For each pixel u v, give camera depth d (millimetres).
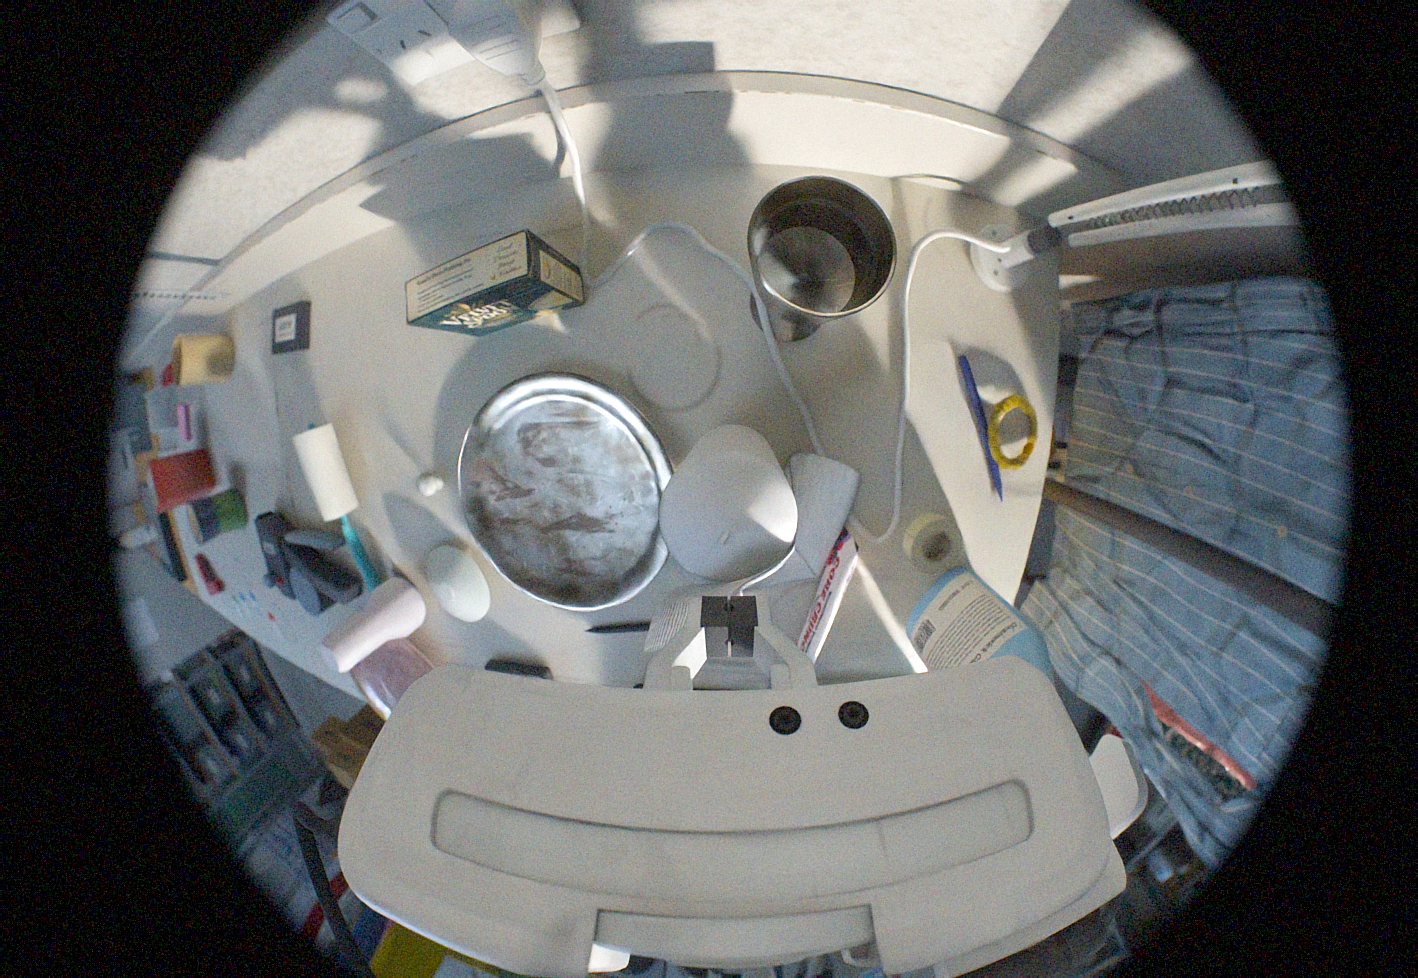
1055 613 412
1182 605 212
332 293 274
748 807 66
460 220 261
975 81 133
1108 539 330
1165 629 231
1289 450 110
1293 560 102
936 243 259
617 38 127
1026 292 263
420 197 227
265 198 140
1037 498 306
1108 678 289
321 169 150
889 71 145
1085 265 337
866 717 84
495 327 271
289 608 390
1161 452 258
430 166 189
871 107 165
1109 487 333
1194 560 172
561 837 58
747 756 77
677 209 262
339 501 293
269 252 200
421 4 63
